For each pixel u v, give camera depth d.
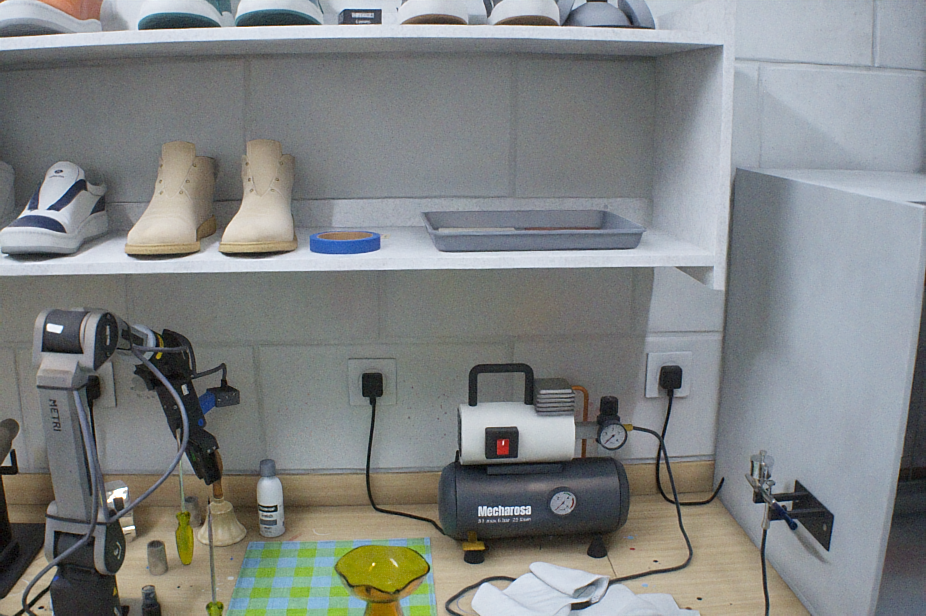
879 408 0.995
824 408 1.137
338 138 1.403
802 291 1.204
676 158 1.324
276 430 1.500
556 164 1.438
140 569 1.285
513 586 1.255
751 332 1.391
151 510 1.484
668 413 1.520
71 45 1.048
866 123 1.462
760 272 1.352
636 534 1.415
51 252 1.136
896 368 0.958
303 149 1.403
